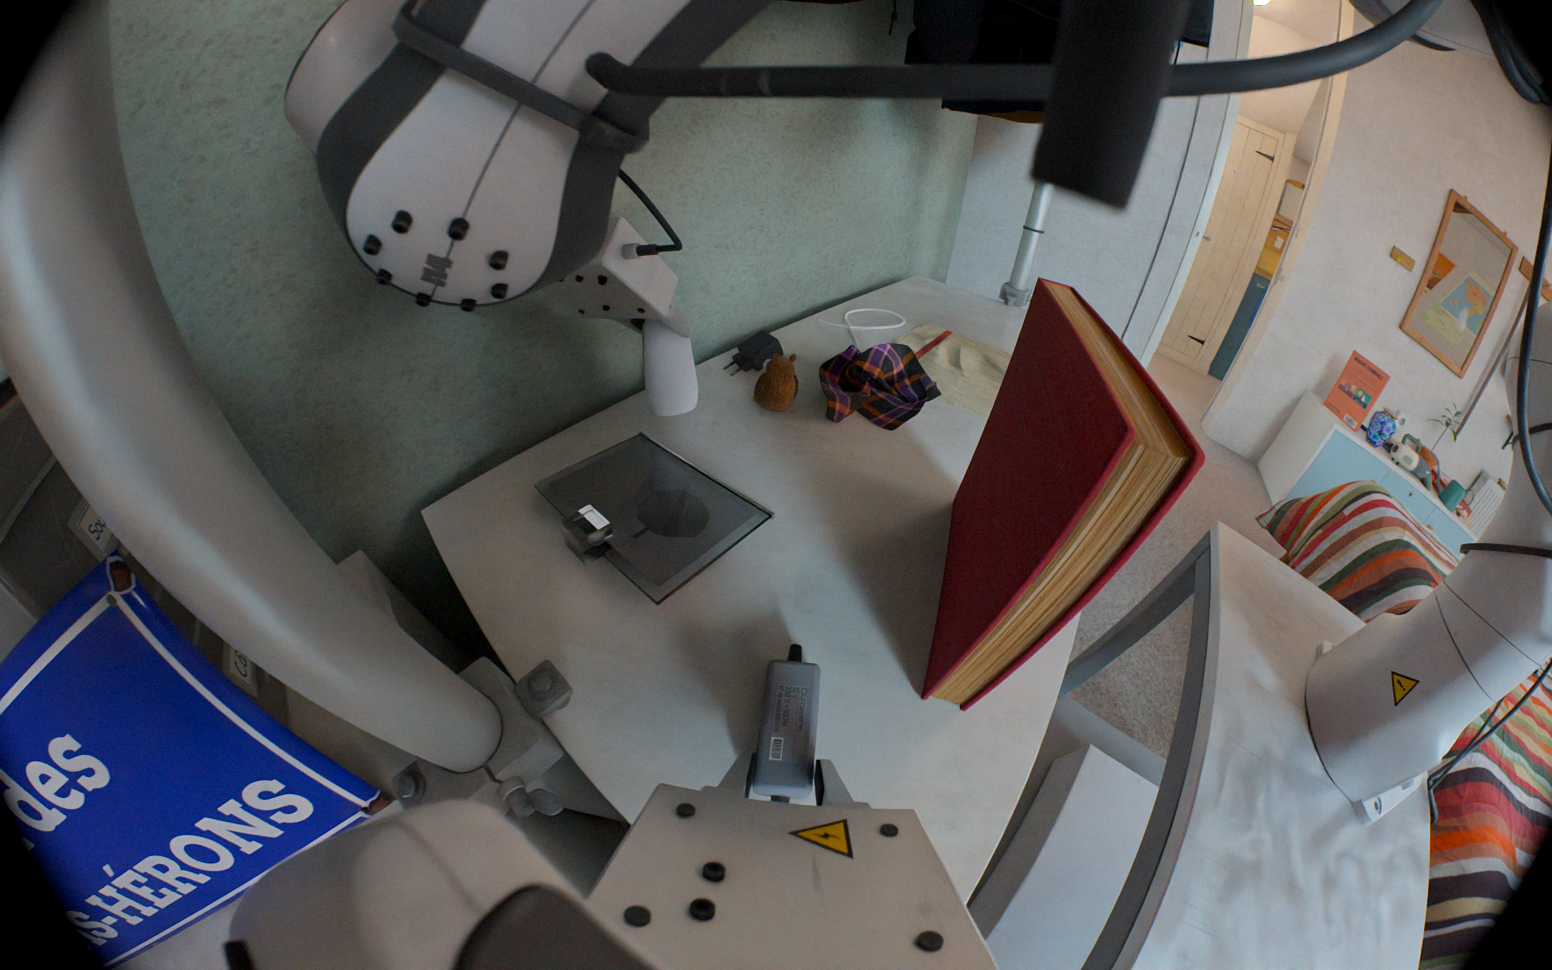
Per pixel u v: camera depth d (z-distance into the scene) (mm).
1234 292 1873
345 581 96
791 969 50
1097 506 114
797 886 78
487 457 406
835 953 55
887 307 768
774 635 262
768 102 464
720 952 53
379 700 98
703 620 267
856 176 694
